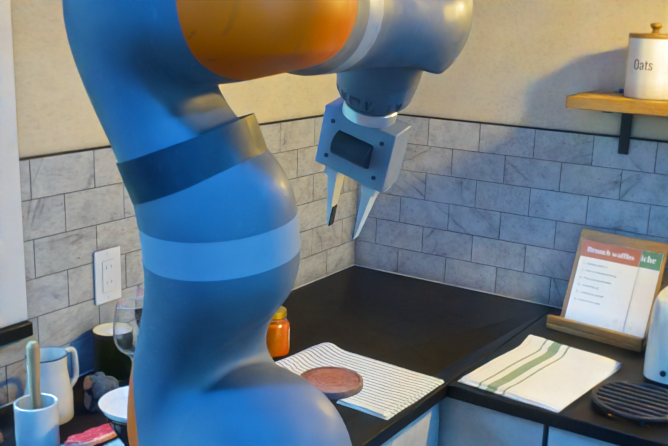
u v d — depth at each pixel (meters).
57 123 1.717
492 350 2.066
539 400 1.789
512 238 2.414
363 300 2.390
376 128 1.120
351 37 0.815
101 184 1.824
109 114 0.718
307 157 2.420
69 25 0.716
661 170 2.168
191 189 0.707
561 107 2.282
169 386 0.793
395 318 2.259
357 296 2.421
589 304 2.210
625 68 2.178
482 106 2.400
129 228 1.909
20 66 1.628
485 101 2.393
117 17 0.670
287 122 2.319
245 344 0.830
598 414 1.753
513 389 1.837
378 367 1.933
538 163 2.335
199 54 0.659
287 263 0.751
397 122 1.141
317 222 2.511
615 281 2.184
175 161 0.703
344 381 1.641
